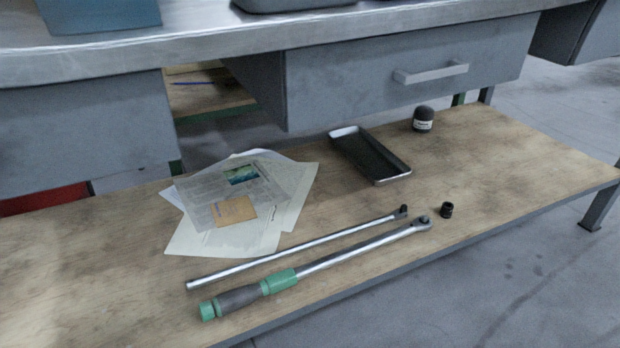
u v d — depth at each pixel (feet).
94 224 3.446
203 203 3.673
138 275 2.979
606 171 4.121
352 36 1.689
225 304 2.624
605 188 4.325
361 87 1.985
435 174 4.076
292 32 1.558
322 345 3.421
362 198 3.746
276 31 1.527
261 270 3.017
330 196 3.771
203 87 4.635
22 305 2.776
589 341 3.484
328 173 4.091
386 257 3.127
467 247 4.386
